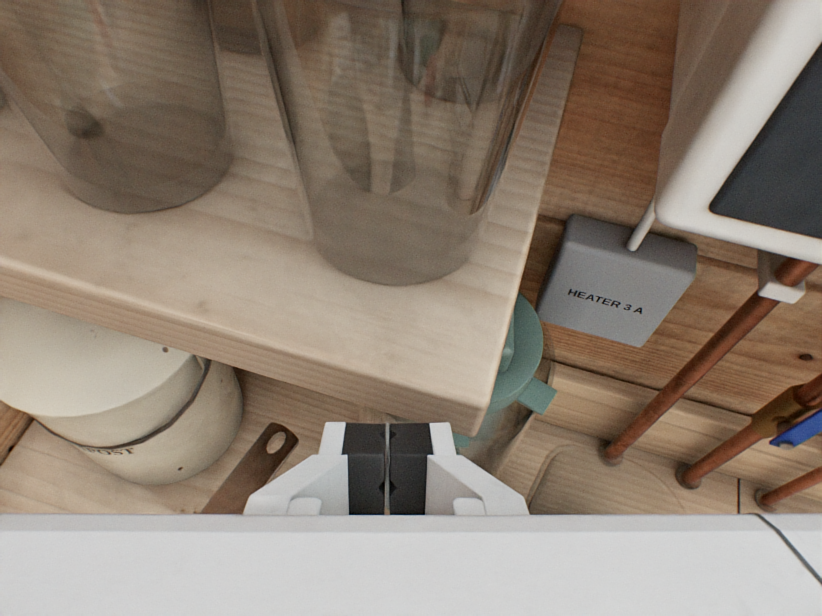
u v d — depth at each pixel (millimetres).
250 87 241
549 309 416
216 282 188
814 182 139
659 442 552
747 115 132
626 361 498
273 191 210
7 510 516
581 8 276
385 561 79
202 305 183
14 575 75
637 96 304
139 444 446
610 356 499
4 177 208
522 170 223
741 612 72
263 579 75
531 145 231
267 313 182
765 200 146
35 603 71
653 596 74
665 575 77
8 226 196
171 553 79
